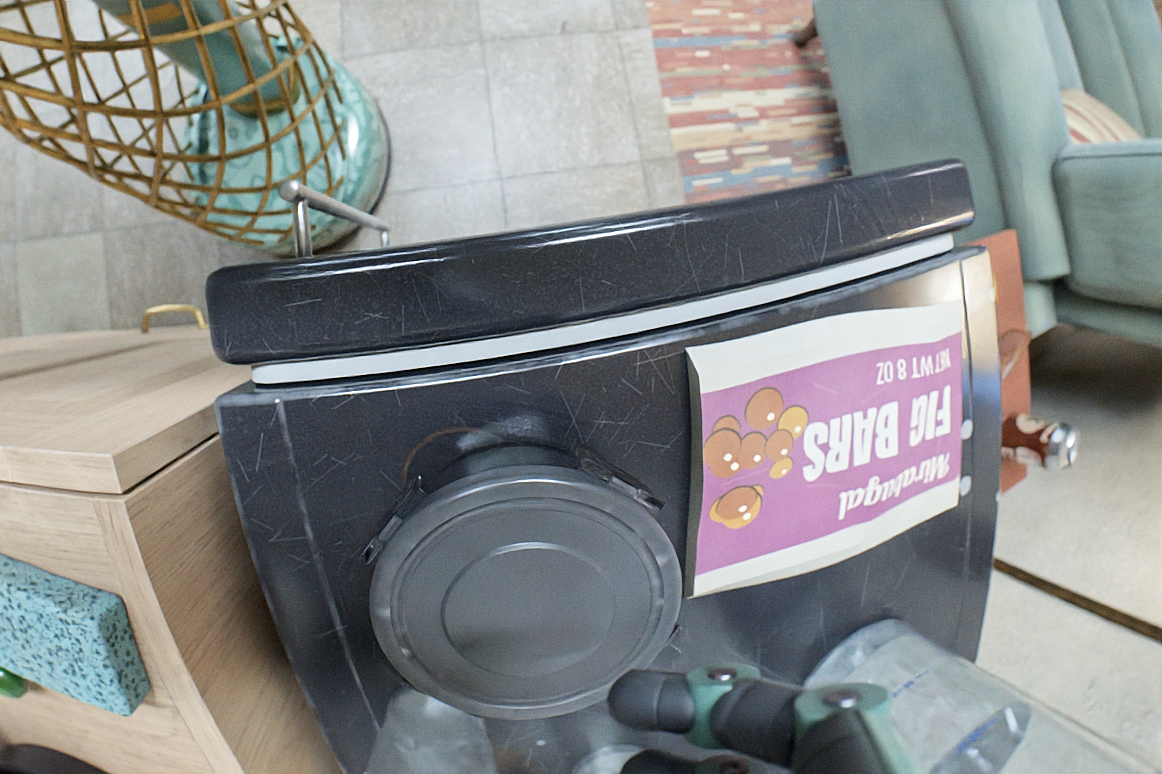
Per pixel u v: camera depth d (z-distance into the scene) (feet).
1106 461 1.669
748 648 0.758
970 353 0.923
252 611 0.706
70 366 1.294
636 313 0.891
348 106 2.962
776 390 0.825
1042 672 0.798
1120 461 1.596
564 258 0.850
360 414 0.752
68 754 0.347
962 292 0.943
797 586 0.792
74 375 1.128
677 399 0.825
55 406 0.783
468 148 3.622
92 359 1.567
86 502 0.486
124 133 3.264
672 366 0.833
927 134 2.679
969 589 0.834
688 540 0.777
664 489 0.796
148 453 0.599
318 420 0.740
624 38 3.921
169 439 0.665
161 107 1.258
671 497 0.795
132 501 0.519
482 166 3.616
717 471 0.765
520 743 0.667
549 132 3.721
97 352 1.644
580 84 3.811
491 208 3.578
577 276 0.848
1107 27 2.695
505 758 0.655
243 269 0.784
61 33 0.848
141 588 0.476
